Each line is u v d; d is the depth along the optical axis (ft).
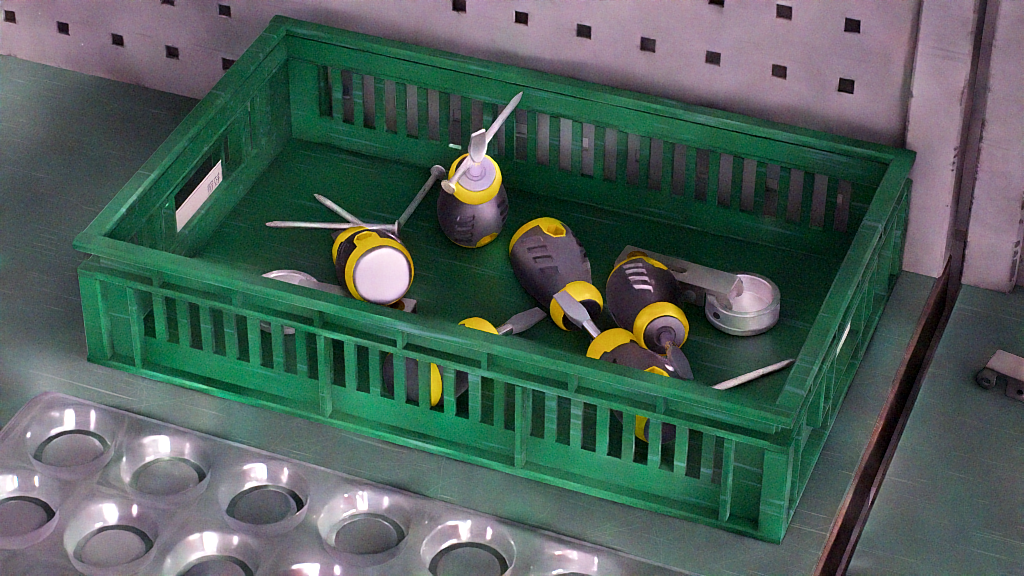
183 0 4.891
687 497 3.997
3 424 4.222
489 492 4.093
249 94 4.601
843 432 4.218
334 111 4.764
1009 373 4.273
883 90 4.414
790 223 4.518
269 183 4.718
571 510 4.060
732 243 4.574
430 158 4.743
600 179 4.621
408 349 4.014
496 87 4.587
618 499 4.019
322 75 4.737
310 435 4.204
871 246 4.148
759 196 4.509
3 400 4.273
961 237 4.669
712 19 4.461
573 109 4.550
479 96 4.614
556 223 4.405
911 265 4.562
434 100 4.803
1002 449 4.186
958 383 4.324
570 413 4.188
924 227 4.503
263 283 4.054
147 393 4.290
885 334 4.431
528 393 3.994
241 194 4.672
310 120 4.799
